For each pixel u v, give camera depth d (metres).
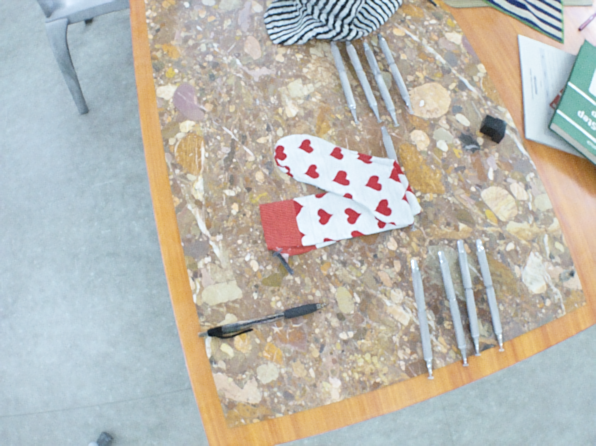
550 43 0.649
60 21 1.086
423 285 0.513
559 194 0.556
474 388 1.180
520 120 0.593
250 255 0.523
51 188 1.368
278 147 0.564
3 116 1.466
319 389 0.475
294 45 0.624
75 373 1.178
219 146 0.568
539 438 1.120
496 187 0.555
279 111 0.586
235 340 0.491
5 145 1.423
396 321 0.500
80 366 1.186
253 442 0.455
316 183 0.549
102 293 1.260
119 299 1.256
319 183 0.548
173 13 0.647
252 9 0.648
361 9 0.634
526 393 1.170
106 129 1.439
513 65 0.627
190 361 0.484
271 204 0.541
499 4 0.667
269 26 0.630
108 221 1.333
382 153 0.568
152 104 0.591
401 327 0.498
